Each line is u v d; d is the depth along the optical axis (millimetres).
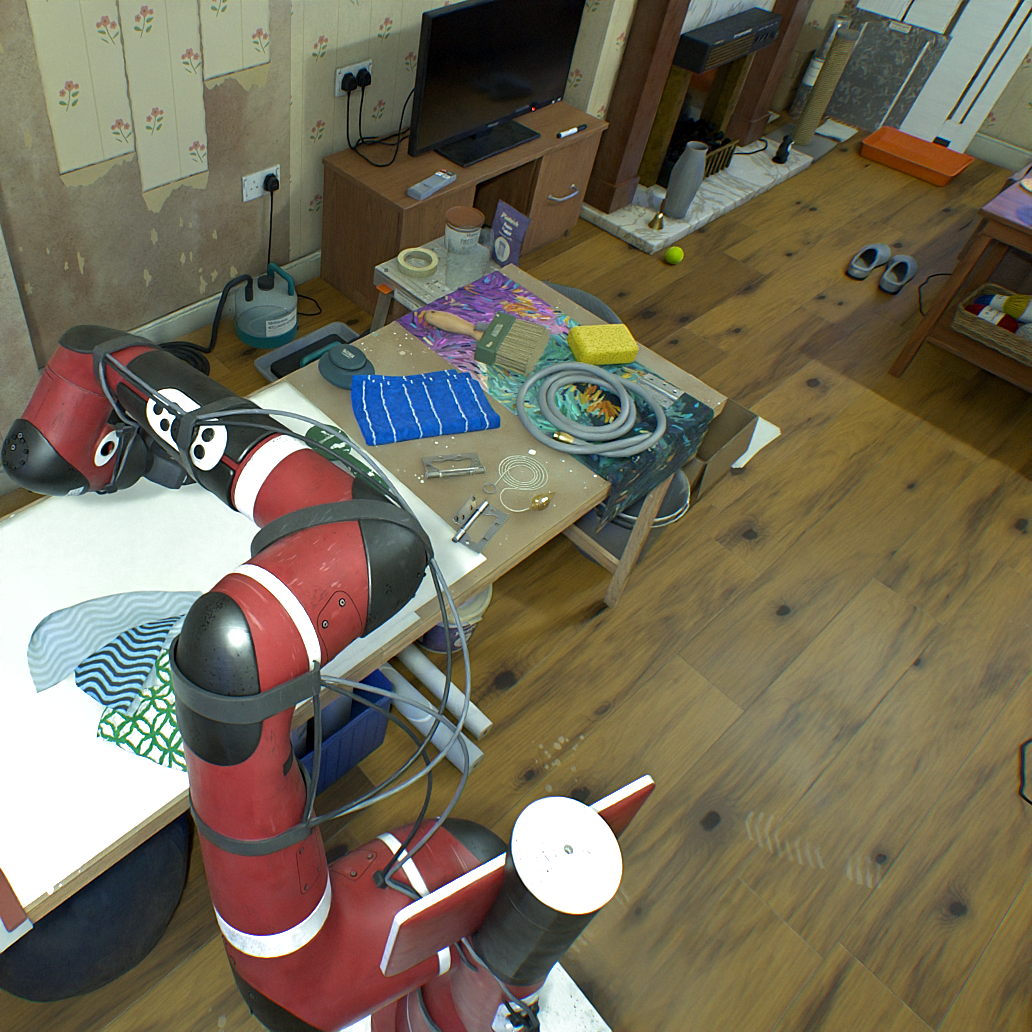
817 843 1781
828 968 1619
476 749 1843
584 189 3245
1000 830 1811
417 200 2644
